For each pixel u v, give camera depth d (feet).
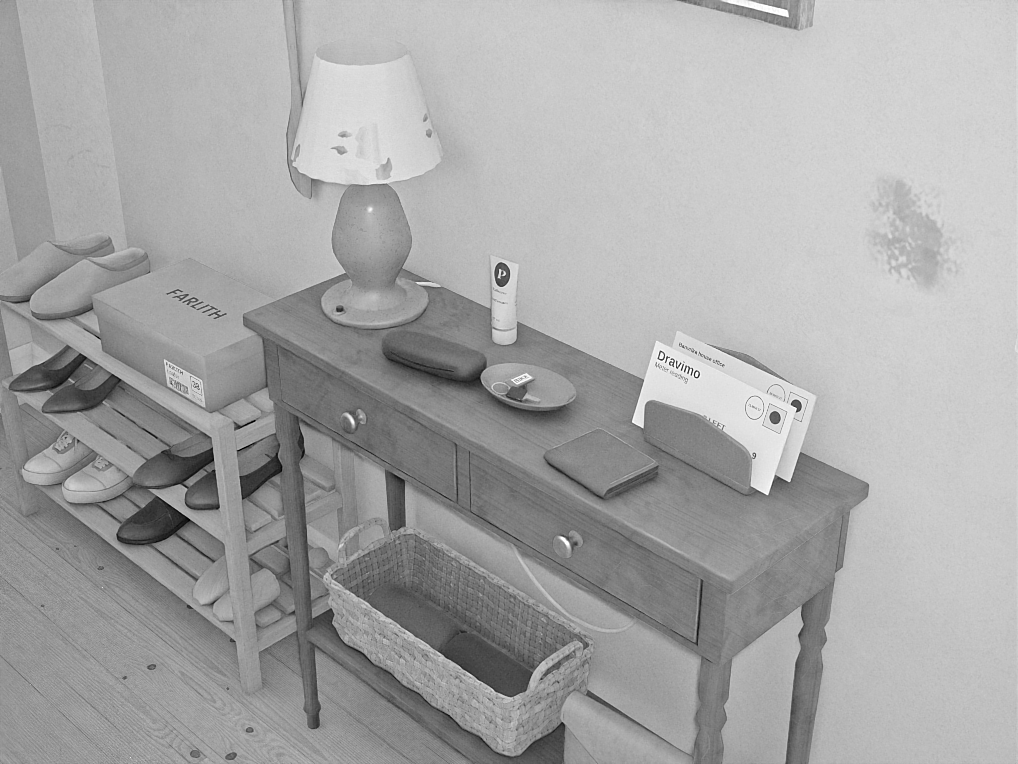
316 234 8.186
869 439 5.899
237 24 8.016
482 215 7.115
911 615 6.068
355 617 7.750
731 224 6.018
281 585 8.944
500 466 6.105
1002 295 5.238
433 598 8.216
